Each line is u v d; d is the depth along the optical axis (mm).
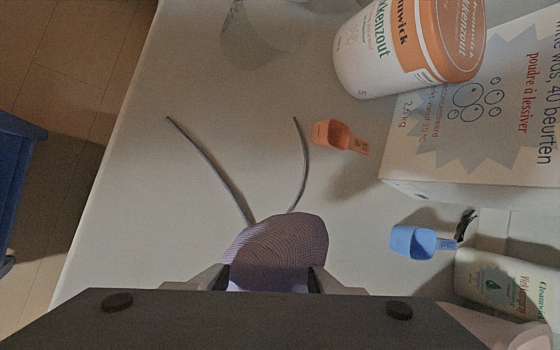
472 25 229
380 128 343
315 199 282
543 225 470
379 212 348
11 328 765
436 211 438
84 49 838
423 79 234
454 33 210
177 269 203
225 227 225
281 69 252
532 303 385
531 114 229
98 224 173
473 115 270
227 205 225
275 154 251
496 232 511
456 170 265
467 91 284
